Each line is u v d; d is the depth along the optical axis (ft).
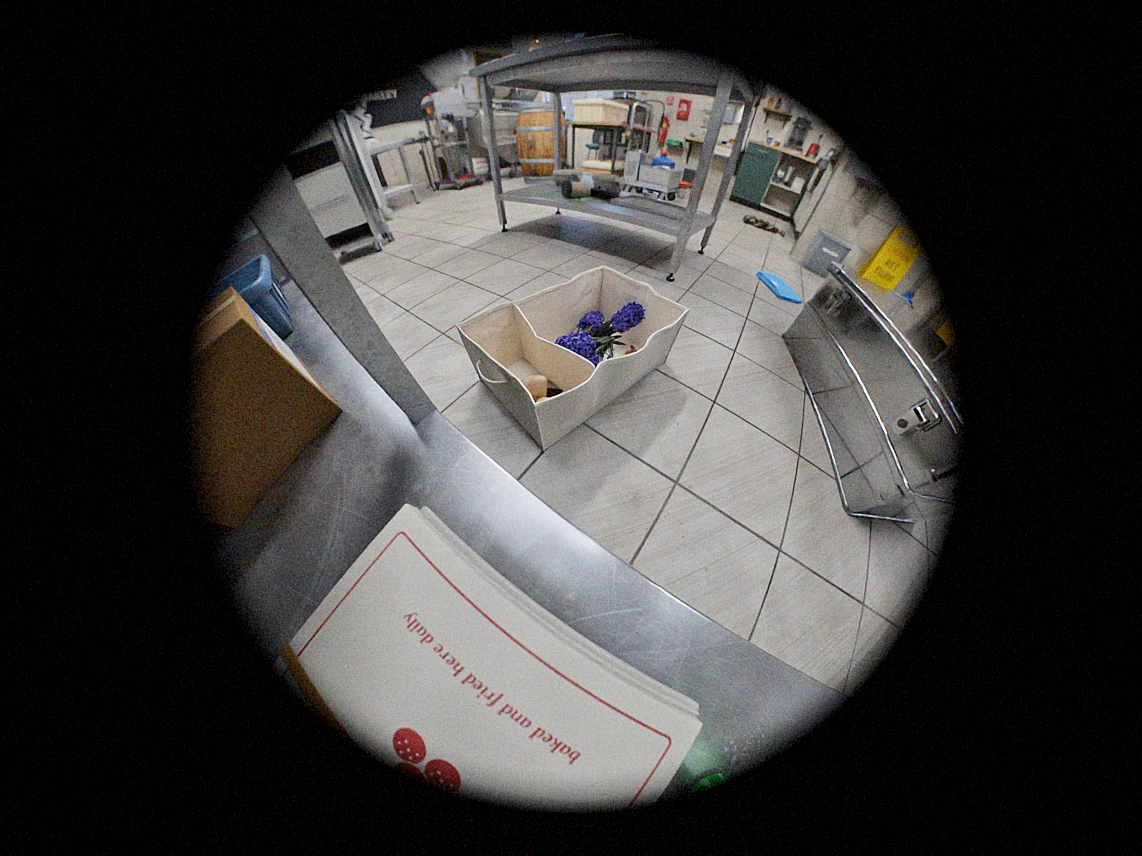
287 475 0.875
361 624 0.490
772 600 1.269
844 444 1.718
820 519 1.552
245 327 0.557
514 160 9.149
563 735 0.391
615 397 2.128
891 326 1.282
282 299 1.551
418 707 0.398
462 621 0.531
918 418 1.059
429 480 0.919
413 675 0.441
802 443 1.941
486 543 0.805
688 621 0.673
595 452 1.868
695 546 1.495
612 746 0.375
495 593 0.576
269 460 0.797
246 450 0.688
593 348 2.168
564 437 1.932
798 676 0.530
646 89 2.542
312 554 0.710
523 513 0.869
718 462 1.835
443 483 0.916
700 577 1.385
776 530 1.528
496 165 3.472
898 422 1.170
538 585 0.738
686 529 1.559
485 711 0.413
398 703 0.395
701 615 0.681
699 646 0.627
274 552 0.684
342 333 0.599
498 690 0.445
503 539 0.816
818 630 1.118
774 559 1.417
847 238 3.962
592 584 0.744
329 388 1.175
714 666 0.587
